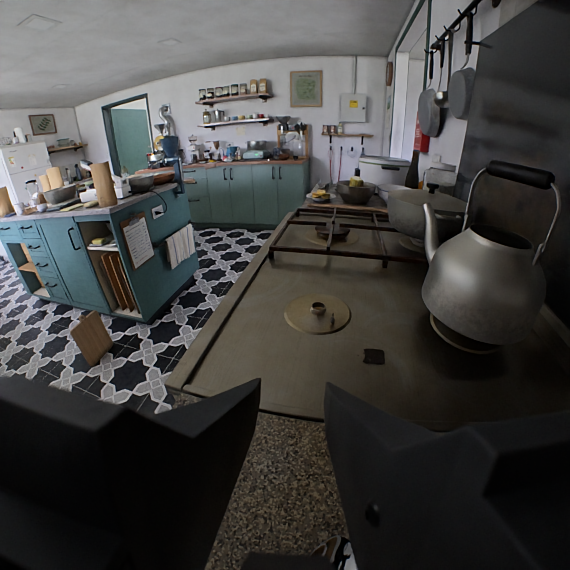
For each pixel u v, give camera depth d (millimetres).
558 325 287
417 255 622
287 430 241
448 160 960
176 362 1455
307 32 1862
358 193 948
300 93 2803
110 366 1392
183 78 2911
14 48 1152
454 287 304
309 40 2056
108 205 1219
